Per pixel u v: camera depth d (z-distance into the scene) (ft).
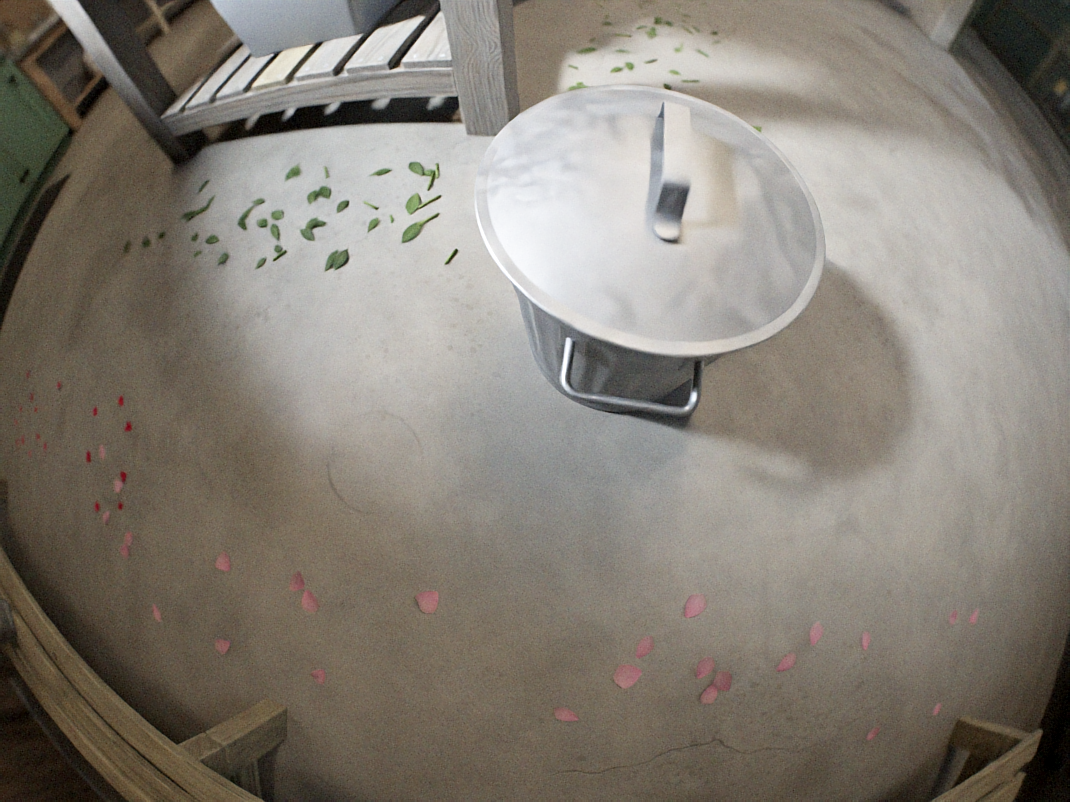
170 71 3.288
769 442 1.870
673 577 1.726
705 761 1.476
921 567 1.666
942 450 1.828
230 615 1.667
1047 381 1.923
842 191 2.290
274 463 1.872
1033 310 2.100
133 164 2.653
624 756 1.506
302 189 2.319
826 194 2.275
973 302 2.088
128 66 1.326
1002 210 2.413
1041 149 3.304
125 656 1.530
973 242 2.244
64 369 2.058
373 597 1.714
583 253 0.961
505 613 1.699
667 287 0.937
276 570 1.737
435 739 1.536
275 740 1.392
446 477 1.853
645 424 1.902
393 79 1.959
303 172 2.362
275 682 1.584
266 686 1.575
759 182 0.999
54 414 1.960
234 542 1.767
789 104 2.531
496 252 1.008
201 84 2.034
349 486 1.844
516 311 2.052
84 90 3.322
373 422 1.920
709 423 1.899
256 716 1.348
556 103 1.152
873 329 2.021
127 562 1.707
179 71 3.213
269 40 1.866
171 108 1.974
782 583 1.698
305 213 2.261
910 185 2.358
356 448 1.889
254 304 2.105
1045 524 1.621
